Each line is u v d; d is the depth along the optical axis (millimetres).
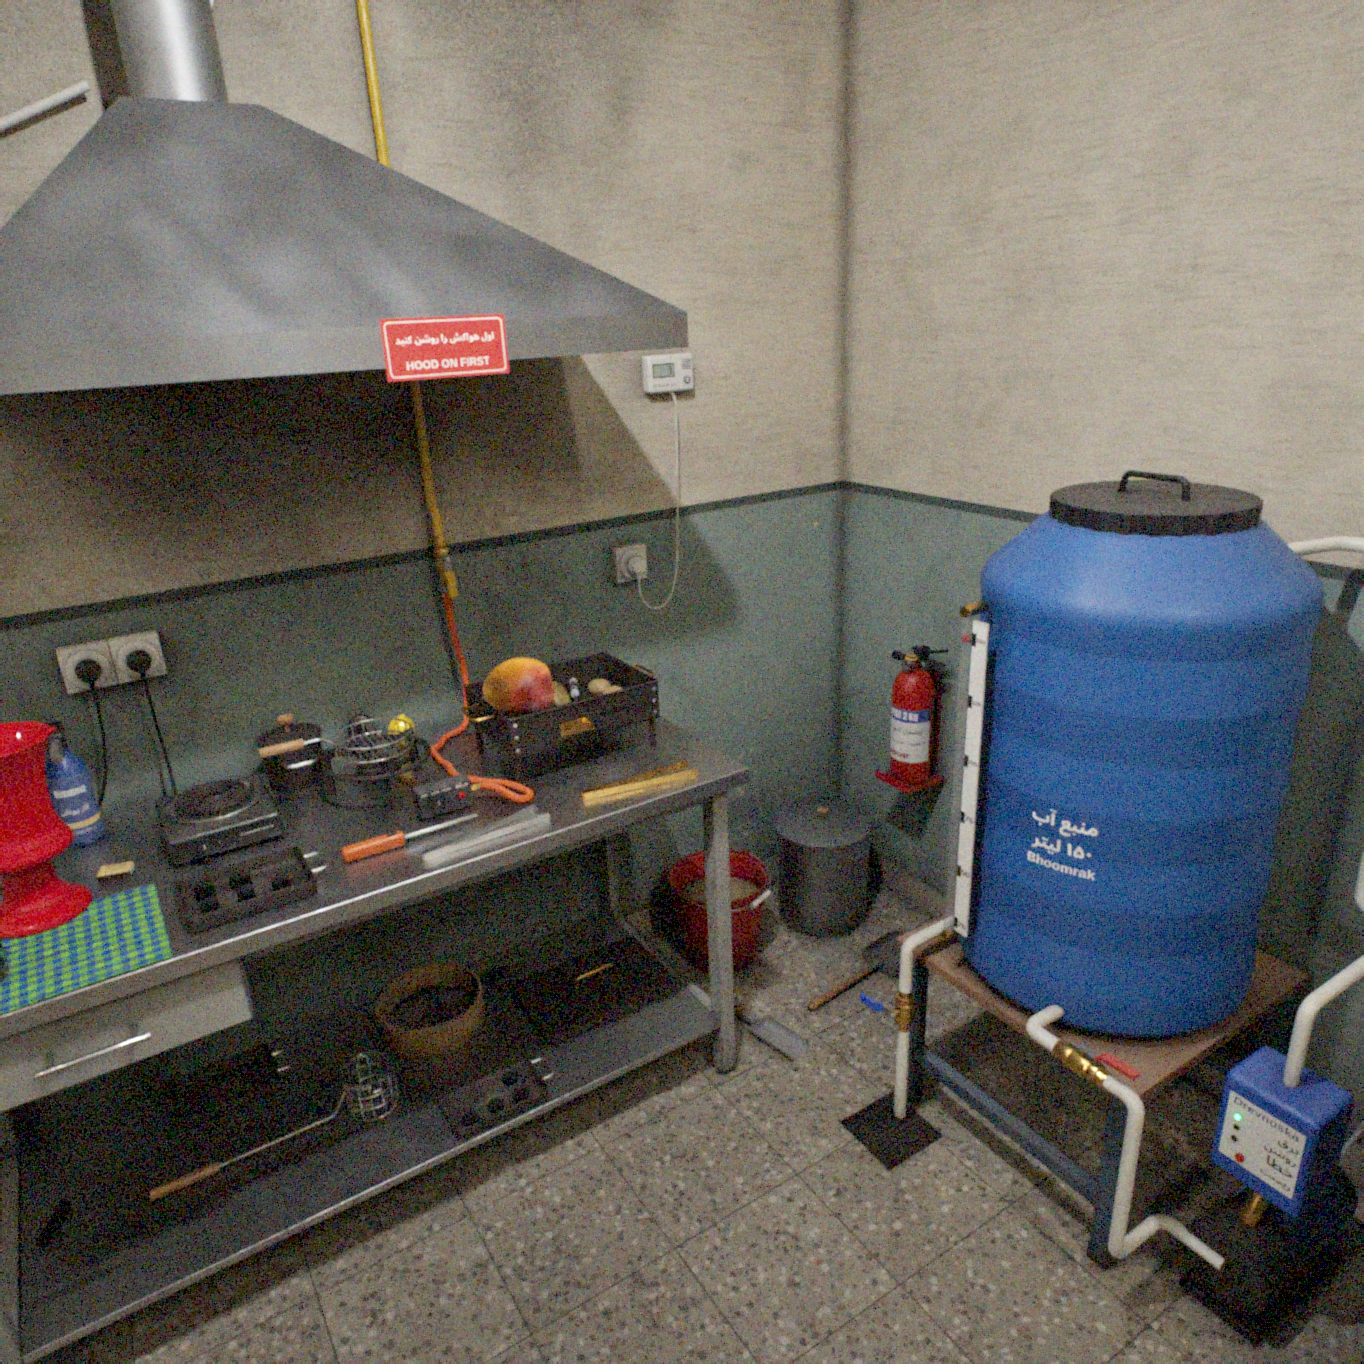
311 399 1961
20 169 1623
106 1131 2016
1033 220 2079
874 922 2850
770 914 2909
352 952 2354
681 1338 1723
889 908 2912
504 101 2002
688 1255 1873
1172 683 1508
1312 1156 1534
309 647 2097
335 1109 2013
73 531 1805
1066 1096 2203
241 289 1412
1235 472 1844
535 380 2203
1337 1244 1837
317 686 2129
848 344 2627
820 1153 2085
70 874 1732
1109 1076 1609
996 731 1747
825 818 2798
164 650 1944
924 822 2810
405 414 2069
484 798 1939
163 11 1500
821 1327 1731
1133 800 1587
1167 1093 2199
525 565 2316
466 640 2288
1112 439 2041
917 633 2658
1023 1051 2340
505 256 1638
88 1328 1624
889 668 2785
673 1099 2245
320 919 1597
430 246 1584
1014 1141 1941
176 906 1621
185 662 1972
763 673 2814
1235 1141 1640
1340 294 1632
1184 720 1520
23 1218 1825
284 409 1940
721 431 2508
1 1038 1404
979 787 1834
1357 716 1761
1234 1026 1793
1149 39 1796
